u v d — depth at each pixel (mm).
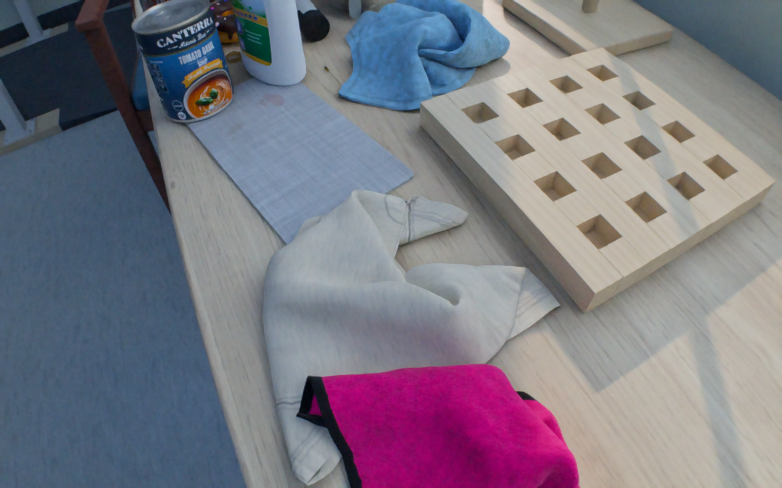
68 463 997
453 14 551
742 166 435
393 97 549
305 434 318
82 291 1302
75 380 1131
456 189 465
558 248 381
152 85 604
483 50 564
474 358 347
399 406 313
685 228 389
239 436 327
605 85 518
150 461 1009
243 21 532
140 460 1010
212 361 364
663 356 350
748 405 319
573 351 358
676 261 405
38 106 1848
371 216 425
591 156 447
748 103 551
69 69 2026
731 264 400
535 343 364
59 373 1142
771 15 569
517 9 668
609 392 336
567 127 483
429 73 556
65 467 991
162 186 1332
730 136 510
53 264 1366
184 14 484
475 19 539
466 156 459
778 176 468
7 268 1361
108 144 1709
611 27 620
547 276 401
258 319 385
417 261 415
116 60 1041
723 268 397
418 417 310
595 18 636
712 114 535
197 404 1096
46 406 1084
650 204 417
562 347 361
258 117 541
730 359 344
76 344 1196
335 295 353
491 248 421
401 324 341
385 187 465
